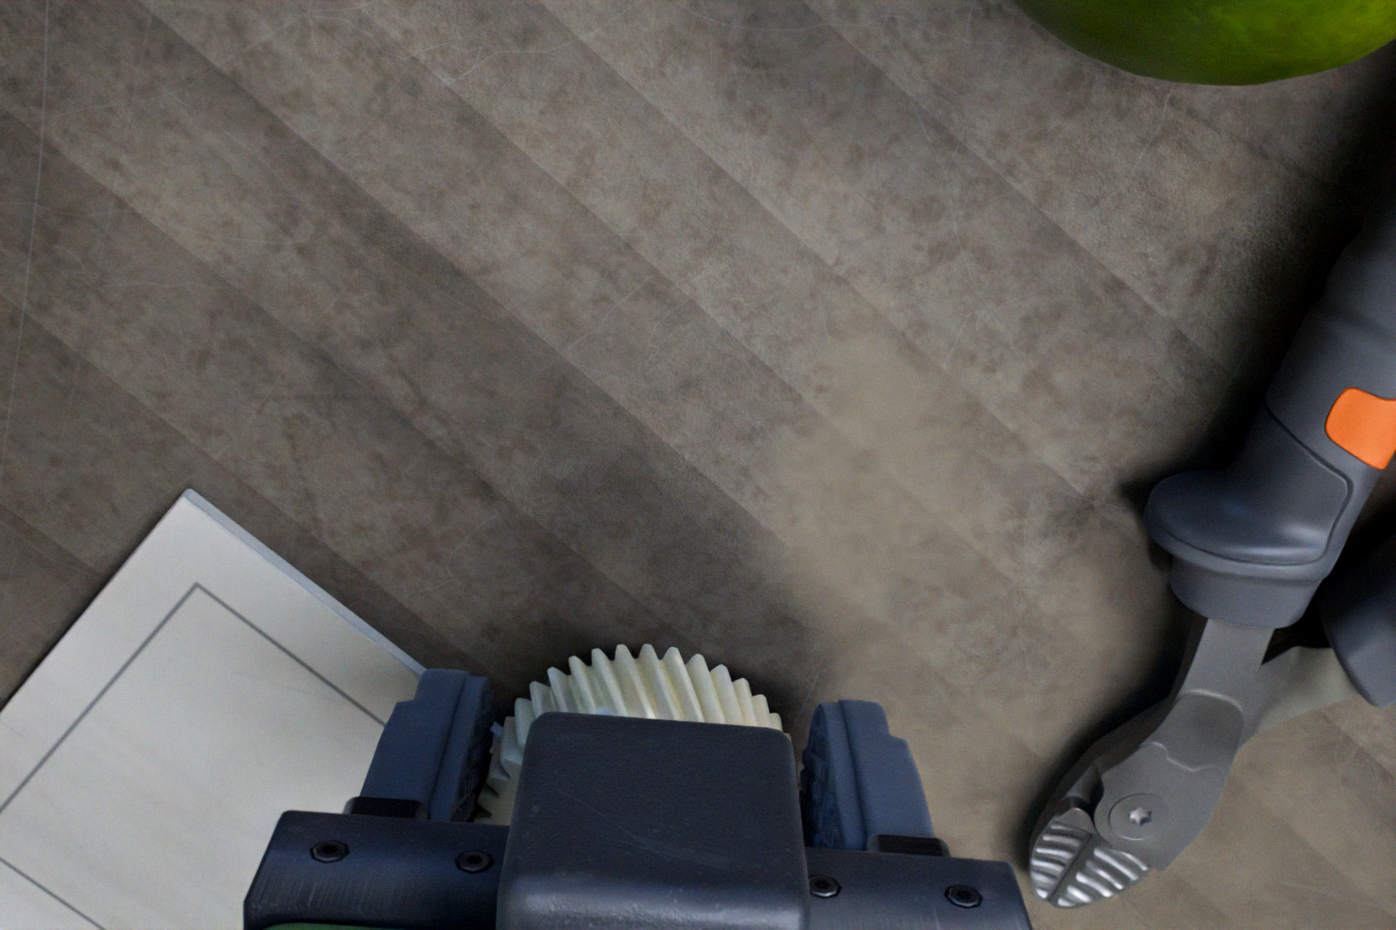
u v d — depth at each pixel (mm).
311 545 276
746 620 275
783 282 250
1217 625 252
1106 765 267
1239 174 237
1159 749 263
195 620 279
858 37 233
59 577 282
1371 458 229
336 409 265
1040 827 279
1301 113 233
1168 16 169
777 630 275
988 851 291
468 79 241
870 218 244
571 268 251
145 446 270
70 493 275
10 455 273
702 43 236
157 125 247
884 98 237
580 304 254
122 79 245
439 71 240
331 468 269
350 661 280
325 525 274
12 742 293
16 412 270
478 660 283
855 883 195
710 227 247
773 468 263
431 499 270
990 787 285
